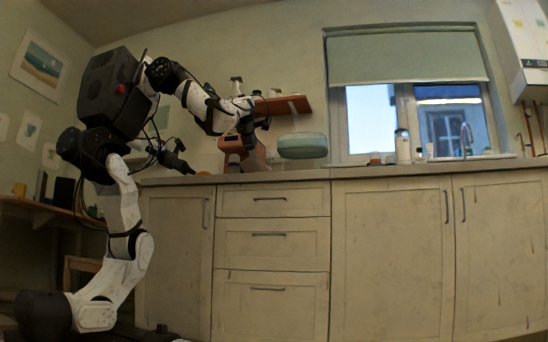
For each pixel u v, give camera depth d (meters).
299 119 2.146
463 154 1.709
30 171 2.253
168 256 1.511
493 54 1.893
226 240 1.456
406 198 1.297
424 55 2.096
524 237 1.098
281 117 2.194
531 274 1.045
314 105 2.153
